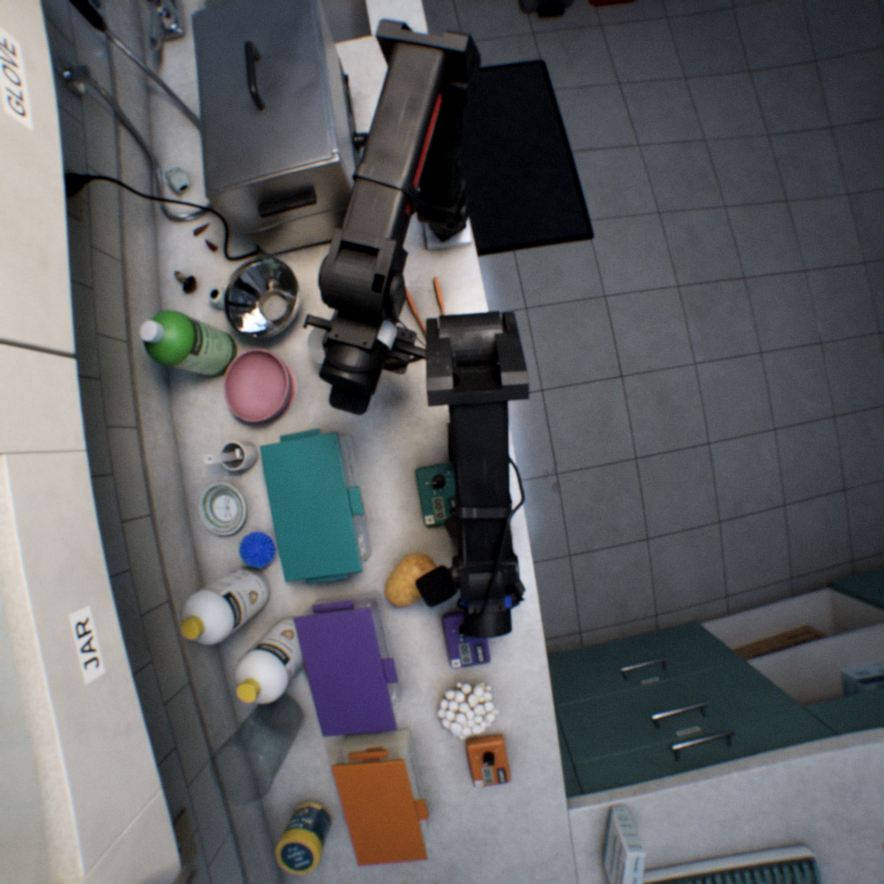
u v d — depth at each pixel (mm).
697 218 1696
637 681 1289
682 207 1699
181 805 641
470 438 420
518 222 1721
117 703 247
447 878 821
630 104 1711
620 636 1695
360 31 1087
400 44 373
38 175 250
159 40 786
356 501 729
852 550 1653
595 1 1694
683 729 1016
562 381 1715
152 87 865
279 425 843
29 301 235
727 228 1690
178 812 631
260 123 590
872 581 1469
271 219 706
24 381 226
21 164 239
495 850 817
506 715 820
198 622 637
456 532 707
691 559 1686
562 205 1714
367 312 434
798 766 792
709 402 1689
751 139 1687
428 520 799
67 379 258
